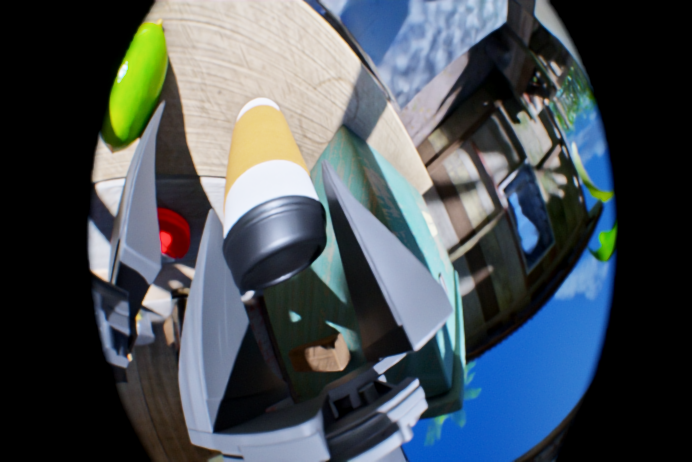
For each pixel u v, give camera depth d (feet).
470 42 0.515
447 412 0.314
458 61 3.191
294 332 0.792
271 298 0.947
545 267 2.973
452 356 0.445
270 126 0.258
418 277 0.168
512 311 4.076
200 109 0.209
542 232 5.915
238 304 0.228
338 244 0.290
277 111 0.309
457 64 3.298
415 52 0.575
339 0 0.301
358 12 0.359
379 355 0.256
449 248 6.048
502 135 4.112
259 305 1.773
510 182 7.996
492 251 4.836
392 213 0.499
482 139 4.768
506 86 3.431
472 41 0.505
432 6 0.348
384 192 0.531
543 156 2.735
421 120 5.270
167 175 0.232
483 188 4.984
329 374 0.639
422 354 0.392
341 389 0.237
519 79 2.319
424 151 6.489
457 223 5.794
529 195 6.754
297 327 0.768
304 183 0.251
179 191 0.292
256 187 0.197
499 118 4.064
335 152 0.562
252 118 0.254
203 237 0.167
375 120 0.601
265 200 0.188
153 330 0.499
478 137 4.874
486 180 4.867
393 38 0.490
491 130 4.428
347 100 0.468
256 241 0.181
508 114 3.707
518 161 3.752
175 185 0.267
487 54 2.845
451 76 3.730
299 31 0.231
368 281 0.193
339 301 0.576
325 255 0.609
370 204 0.485
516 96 3.030
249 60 0.219
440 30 0.464
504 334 3.643
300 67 0.309
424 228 0.908
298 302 0.742
